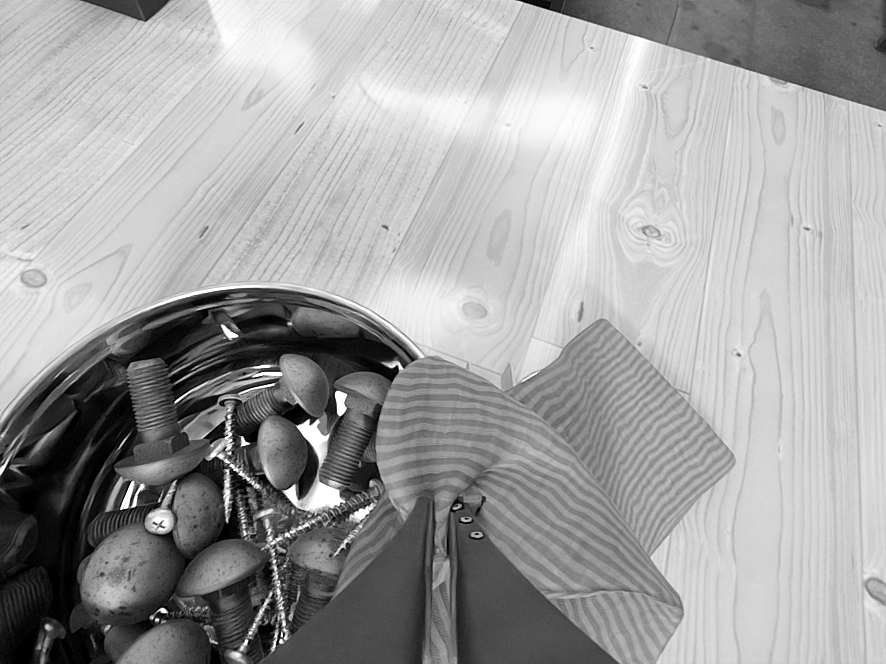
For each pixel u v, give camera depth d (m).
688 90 0.349
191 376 0.216
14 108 0.293
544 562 0.120
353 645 0.065
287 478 0.190
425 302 0.256
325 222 0.273
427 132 0.311
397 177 0.292
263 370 0.228
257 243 0.264
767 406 0.245
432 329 0.249
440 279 0.263
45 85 0.303
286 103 0.312
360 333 0.190
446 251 0.271
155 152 0.286
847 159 0.330
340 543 0.174
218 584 0.160
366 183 0.288
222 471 0.188
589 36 0.368
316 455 0.216
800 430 0.240
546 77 0.344
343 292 0.255
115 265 0.251
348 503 0.196
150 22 0.336
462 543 0.100
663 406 0.224
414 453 0.134
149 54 0.322
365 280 0.259
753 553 0.213
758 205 0.305
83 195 0.269
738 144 0.328
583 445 0.177
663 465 0.215
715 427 0.238
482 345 0.247
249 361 0.225
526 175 0.301
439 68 0.339
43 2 0.337
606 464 0.191
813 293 0.278
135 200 0.270
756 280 0.279
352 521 0.206
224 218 0.269
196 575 0.162
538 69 0.347
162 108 0.302
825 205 0.310
